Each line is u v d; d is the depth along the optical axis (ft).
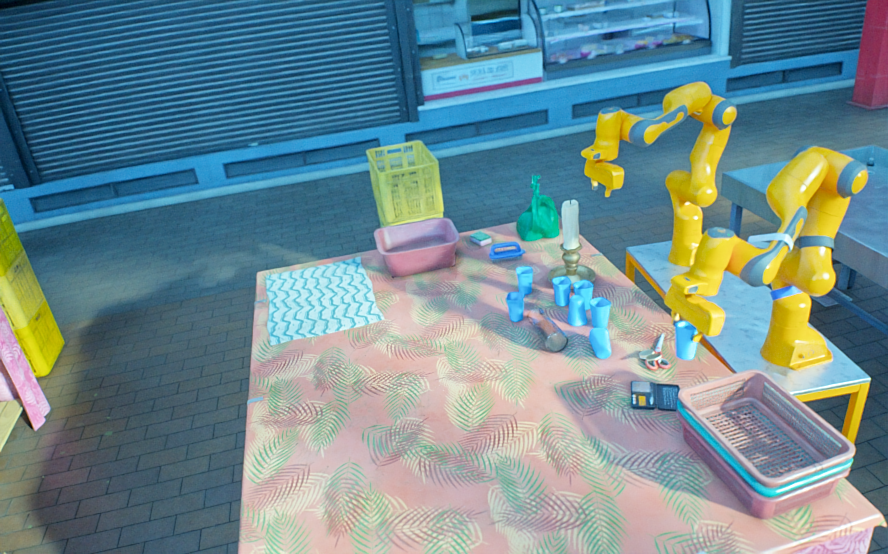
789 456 5.263
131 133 21.666
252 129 22.504
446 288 8.848
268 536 5.408
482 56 23.588
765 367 6.964
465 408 6.562
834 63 26.049
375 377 7.204
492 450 5.996
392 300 8.718
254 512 5.660
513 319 7.873
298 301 8.989
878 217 9.975
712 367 6.720
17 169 21.069
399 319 8.255
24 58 19.966
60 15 19.673
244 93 21.897
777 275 6.693
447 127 23.662
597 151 7.760
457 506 5.463
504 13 36.120
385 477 5.848
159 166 22.067
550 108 24.242
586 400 6.473
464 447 6.071
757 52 25.404
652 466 5.618
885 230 9.574
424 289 8.893
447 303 8.480
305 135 22.931
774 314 6.851
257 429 6.649
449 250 9.206
